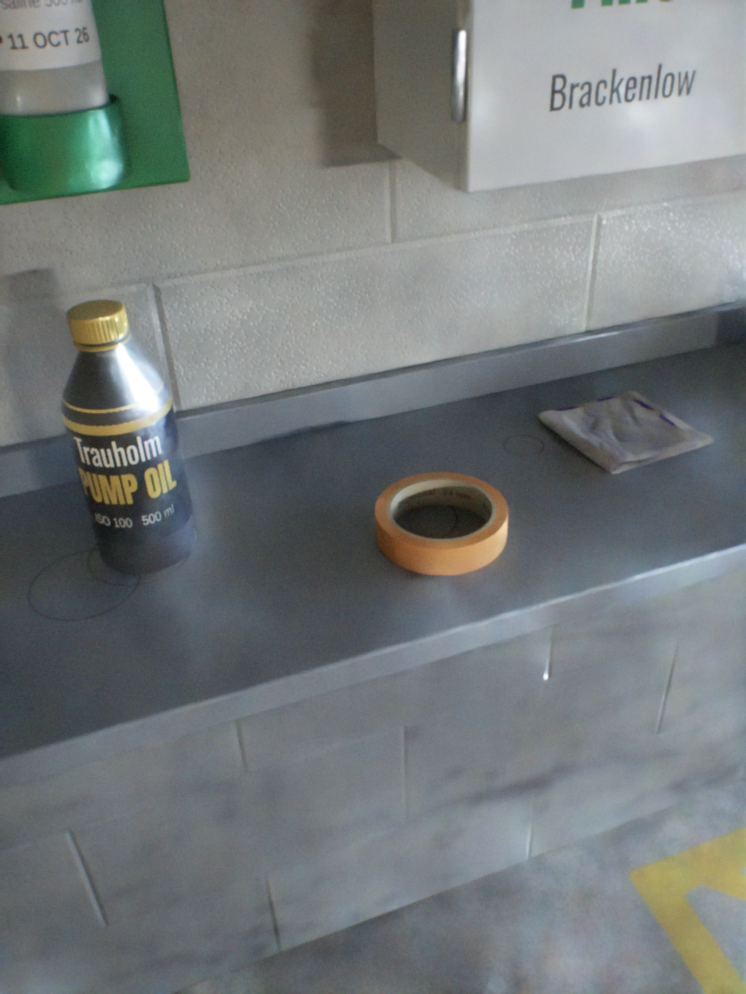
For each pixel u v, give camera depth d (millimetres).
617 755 1298
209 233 682
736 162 818
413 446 767
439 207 737
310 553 646
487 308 807
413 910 1308
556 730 1209
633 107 567
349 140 682
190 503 639
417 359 809
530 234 782
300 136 667
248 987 1223
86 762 521
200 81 623
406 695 1057
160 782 987
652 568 618
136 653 565
